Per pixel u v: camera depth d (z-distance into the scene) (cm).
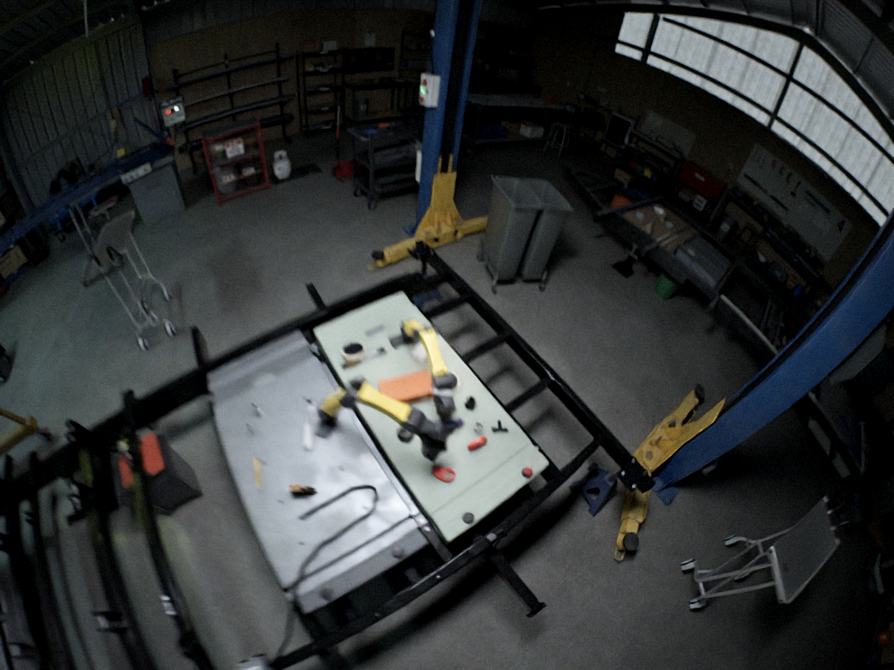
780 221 403.4
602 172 563.2
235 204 359.3
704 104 421.3
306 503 125.9
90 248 270.8
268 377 159.9
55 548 102.8
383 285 204.7
